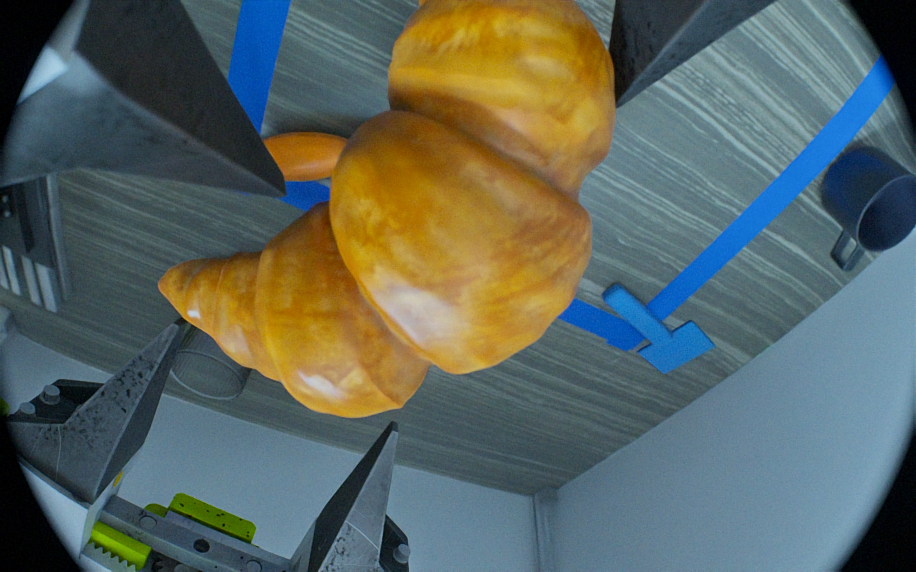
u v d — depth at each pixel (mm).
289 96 340
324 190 397
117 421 106
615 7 83
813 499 399
